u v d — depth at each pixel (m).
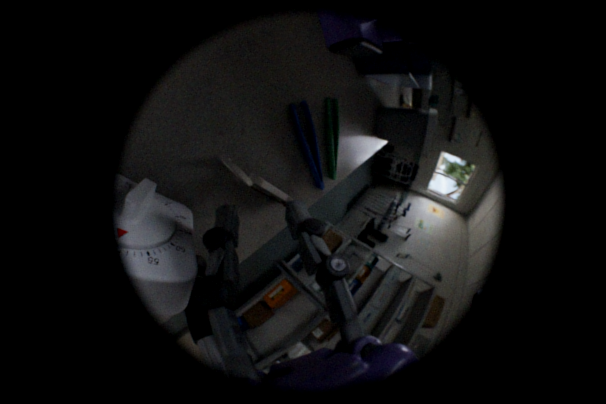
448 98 1.033
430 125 0.167
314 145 0.151
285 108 0.112
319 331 0.914
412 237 1.820
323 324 0.963
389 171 2.584
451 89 0.897
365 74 0.152
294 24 0.061
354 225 2.296
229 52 0.051
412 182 2.539
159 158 0.055
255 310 1.129
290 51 0.080
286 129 0.125
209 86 0.058
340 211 2.284
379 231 1.937
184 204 0.081
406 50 0.077
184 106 0.054
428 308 0.756
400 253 1.689
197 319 0.050
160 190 0.062
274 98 0.099
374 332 0.935
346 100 0.166
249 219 0.138
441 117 1.329
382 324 0.942
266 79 0.084
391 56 0.097
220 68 0.055
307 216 0.079
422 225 1.917
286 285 1.318
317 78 0.116
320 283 0.058
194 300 0.062
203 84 0.055
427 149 0.201
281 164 0.140
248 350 0.900
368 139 0.267
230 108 0.079
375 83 0.201
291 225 0.081
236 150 0.099
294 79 0.101
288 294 1.291
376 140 0.305
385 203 2.531
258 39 0.056
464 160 1.365
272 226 0.168
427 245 1.617
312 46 0.088
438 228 1.761
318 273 0.059
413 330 0.702
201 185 0.088
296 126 0.124
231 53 0.053
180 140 0.063
